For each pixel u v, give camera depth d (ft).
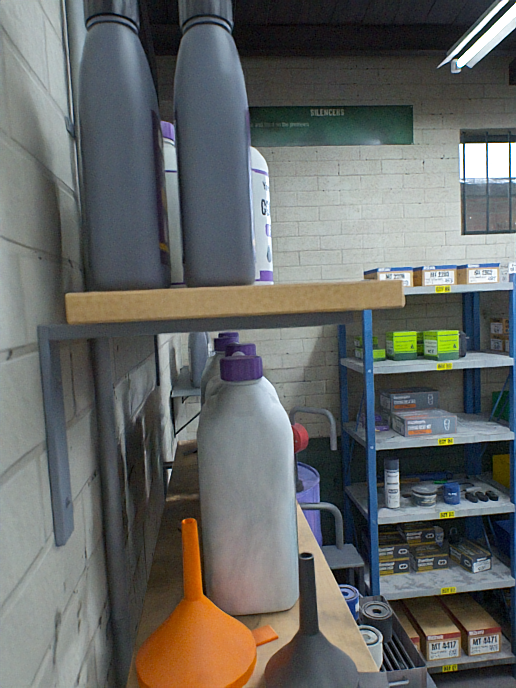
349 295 1.234
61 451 1.337
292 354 8.568
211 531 1.908
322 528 8.868
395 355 7.723
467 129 8.632
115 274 1.272
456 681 7.849
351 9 7.543
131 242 1.270
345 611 1.948
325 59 8.243
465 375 8.802
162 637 1.649
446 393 8.915
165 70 7.995
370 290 1.238
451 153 8.587
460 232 8.711
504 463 8.305
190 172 1.284
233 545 1.906
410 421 7.482
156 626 1.912
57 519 1.316
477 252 8.772
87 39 1.252
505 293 8.885
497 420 8.237
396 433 7.754
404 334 7.711
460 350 7.755
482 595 9.136
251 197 1.335
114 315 1.178
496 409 8.439
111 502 1.838
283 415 1.971
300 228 8.415
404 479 8.503
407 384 8.826
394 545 7.930
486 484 8.456
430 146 8.540
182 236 1.330
